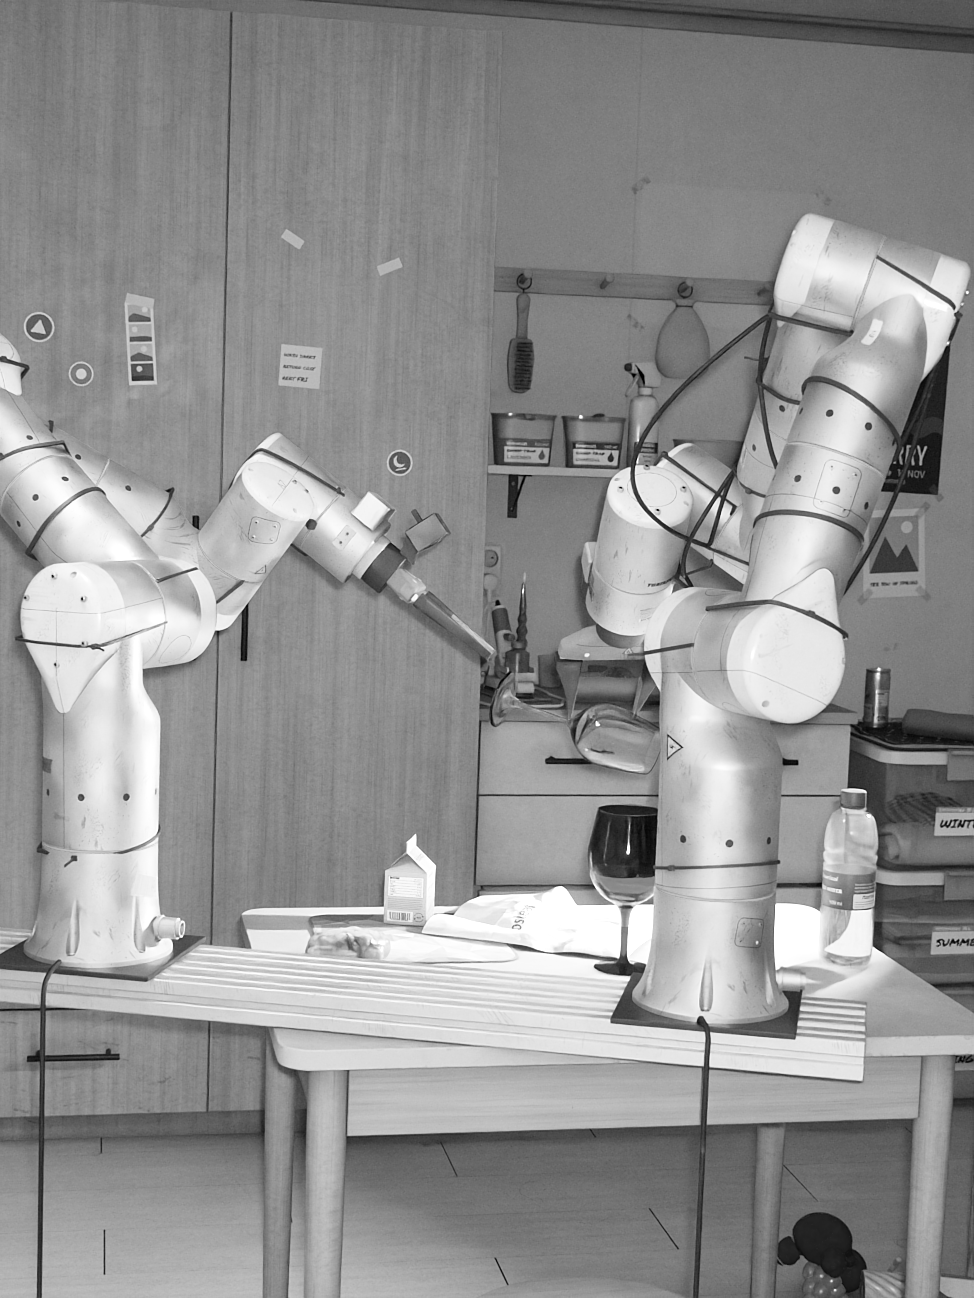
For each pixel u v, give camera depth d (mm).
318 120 3601
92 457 2395
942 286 1939
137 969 2086
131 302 3571
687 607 1990
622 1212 3488
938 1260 2181
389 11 4185
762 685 1874
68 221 3536
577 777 3979
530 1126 2083
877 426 1916
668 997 1985
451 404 3701
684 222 4353
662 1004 1986
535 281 4288
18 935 2236
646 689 2481
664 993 1990
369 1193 3535
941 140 4445
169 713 3661
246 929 2470
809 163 4393
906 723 4192
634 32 4288
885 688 4221
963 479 4540
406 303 3666
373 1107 2048
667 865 1994
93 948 2094
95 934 2097
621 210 4324
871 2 4177
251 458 2472
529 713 3936
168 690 3657
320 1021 2043
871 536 4511
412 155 3639
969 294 4496
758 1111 2130
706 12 4276
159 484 3615
